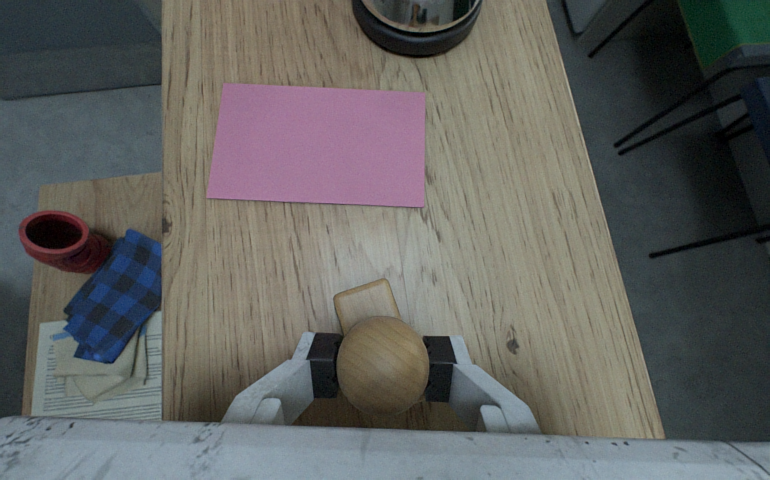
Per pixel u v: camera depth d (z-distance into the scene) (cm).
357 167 17.9
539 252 17.3
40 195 47.3
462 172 18.2
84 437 6.7
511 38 20.0
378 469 6.0
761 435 113.8
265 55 19.4
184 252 17.0
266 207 17.5
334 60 19.4
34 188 126.0
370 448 6.4
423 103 18.8
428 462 6.1
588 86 140.1
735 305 122.7
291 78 19.1
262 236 17.2
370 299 15.0
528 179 18.2
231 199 17.6
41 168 127.7
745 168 131.2
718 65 136.3
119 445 6.5
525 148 18.5
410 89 19.1
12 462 6.2
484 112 18.9
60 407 41.7
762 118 87.3
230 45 19.5
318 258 17.0
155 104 134.2
